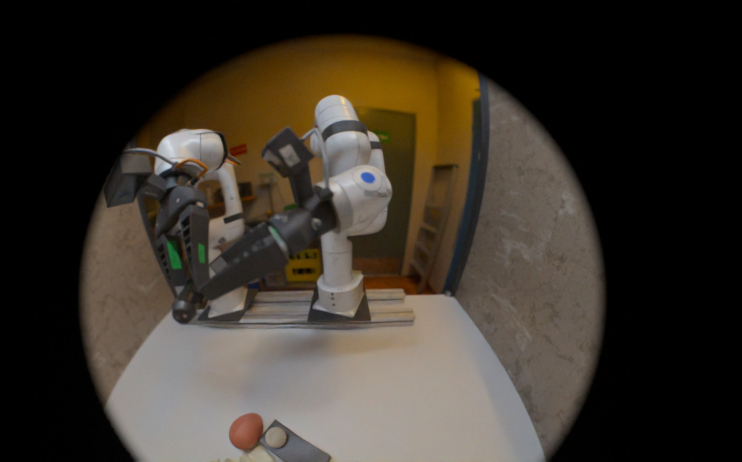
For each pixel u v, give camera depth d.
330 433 0.285
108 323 0.280
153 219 1.549
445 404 0.313
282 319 0.498
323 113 0.223
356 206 0.211
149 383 0.313
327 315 0.498
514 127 0.196
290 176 0.187
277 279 1.848
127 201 0.111
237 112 1.143
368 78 1.009
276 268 0.179
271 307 0.608
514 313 0.338
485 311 0.454
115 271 0.312
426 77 0.922
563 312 0.194
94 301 0.226
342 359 0.430
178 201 0.155
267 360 0.425
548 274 0.232
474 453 0.214
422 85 1.001
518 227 0.301
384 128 1.383
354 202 0.207
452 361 0.401
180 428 0.245
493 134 0.275
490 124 0.266
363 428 0.292
